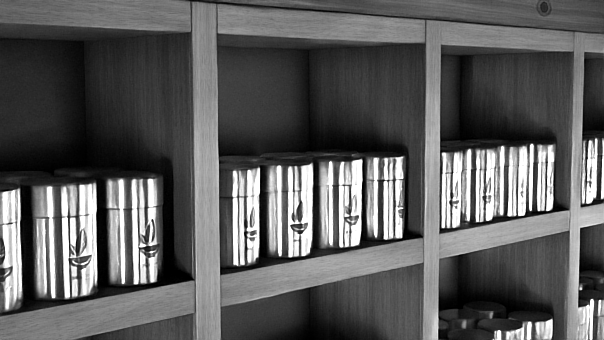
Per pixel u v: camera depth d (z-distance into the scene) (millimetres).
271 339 1210
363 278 1175
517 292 1412
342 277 996
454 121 1463
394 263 1057
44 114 952
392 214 1062
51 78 955
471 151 1189
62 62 963
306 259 955
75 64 974
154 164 893
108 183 813
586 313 1407
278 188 948
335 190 1003
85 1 753
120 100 932
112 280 822
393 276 1135
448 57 1441
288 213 951
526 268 1397
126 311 801
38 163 951
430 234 1100
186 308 848
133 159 921
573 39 1309
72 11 745
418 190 1095
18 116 932
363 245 1035
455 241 1139
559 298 1358
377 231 1060
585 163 1376
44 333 746
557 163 1345
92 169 885
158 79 877
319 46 1124
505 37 1187
